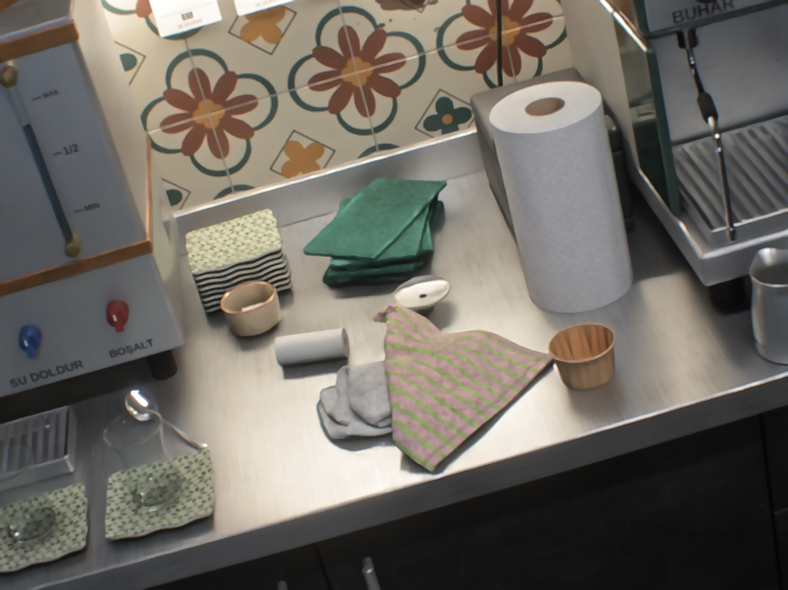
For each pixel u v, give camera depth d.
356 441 1.615
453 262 1.889
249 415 1.705
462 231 1.951
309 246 1.915
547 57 2.033
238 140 2.025
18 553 1.570
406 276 1.875
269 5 1.919
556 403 1.589
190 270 1.909
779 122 1.739
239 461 1.634
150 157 1.915
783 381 1.541
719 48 1.705
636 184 1.805
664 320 1.672
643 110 1.646
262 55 1.973
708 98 1.524
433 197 1.952
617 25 1.651
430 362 1.643
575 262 1.692
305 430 1.655
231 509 1.564
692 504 1.626
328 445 1.621
